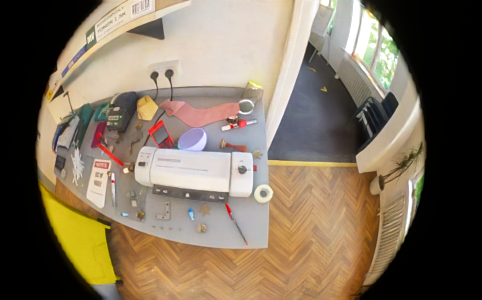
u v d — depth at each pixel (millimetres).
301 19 317
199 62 553
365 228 1092
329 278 845
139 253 1014
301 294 802
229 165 455
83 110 550
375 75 1361
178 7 238
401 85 547
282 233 1206
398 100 770
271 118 802
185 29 408
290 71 541
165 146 526
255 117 643
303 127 1776
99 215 1118
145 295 705
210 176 437
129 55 461
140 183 459
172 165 447
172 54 507
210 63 559
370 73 1519
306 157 1580
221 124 620
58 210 271
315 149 1633
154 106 626
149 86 649
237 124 570
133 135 588
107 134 589
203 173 440
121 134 590
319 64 2765
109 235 1029
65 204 523
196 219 447
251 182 433
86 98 616
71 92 493
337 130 1796
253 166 499
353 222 1175
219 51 508
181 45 473
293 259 1063
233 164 453
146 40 417
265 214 461
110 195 451
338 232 1148
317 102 2033
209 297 849
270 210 1316
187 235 419
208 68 582
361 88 1726
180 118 629
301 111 1906
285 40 433
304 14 291
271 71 575
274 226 1241
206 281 956
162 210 452
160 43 448
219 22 391
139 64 521
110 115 549
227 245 411
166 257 1046
